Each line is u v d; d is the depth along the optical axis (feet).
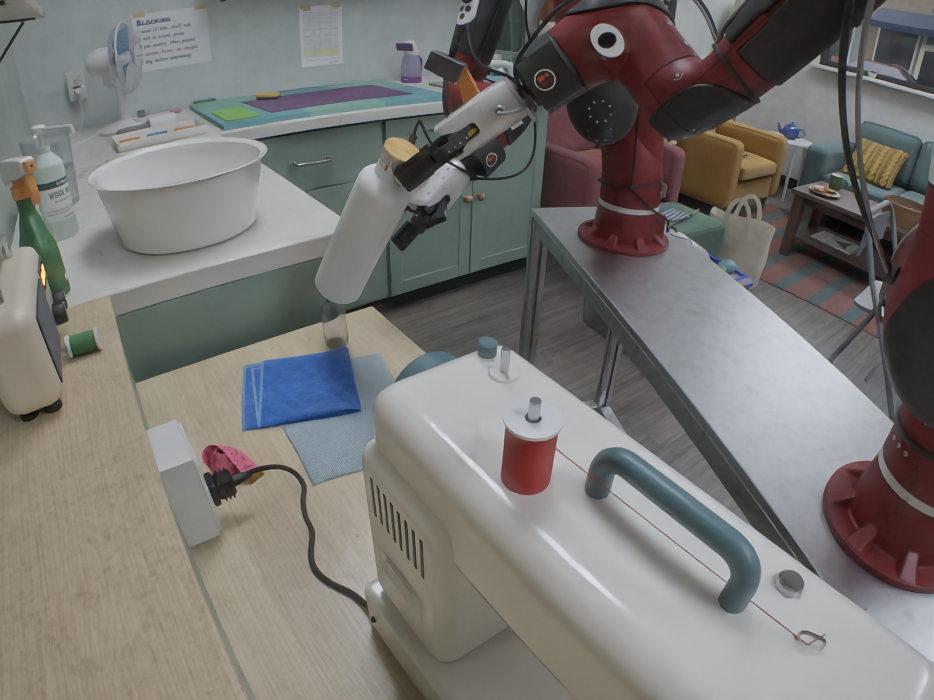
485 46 3.130
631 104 3.030
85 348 1.955
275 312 3.167
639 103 1.829
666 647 0.716
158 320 2.746
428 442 1.073
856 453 2.244
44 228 2.324
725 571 0.819
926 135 11.481
